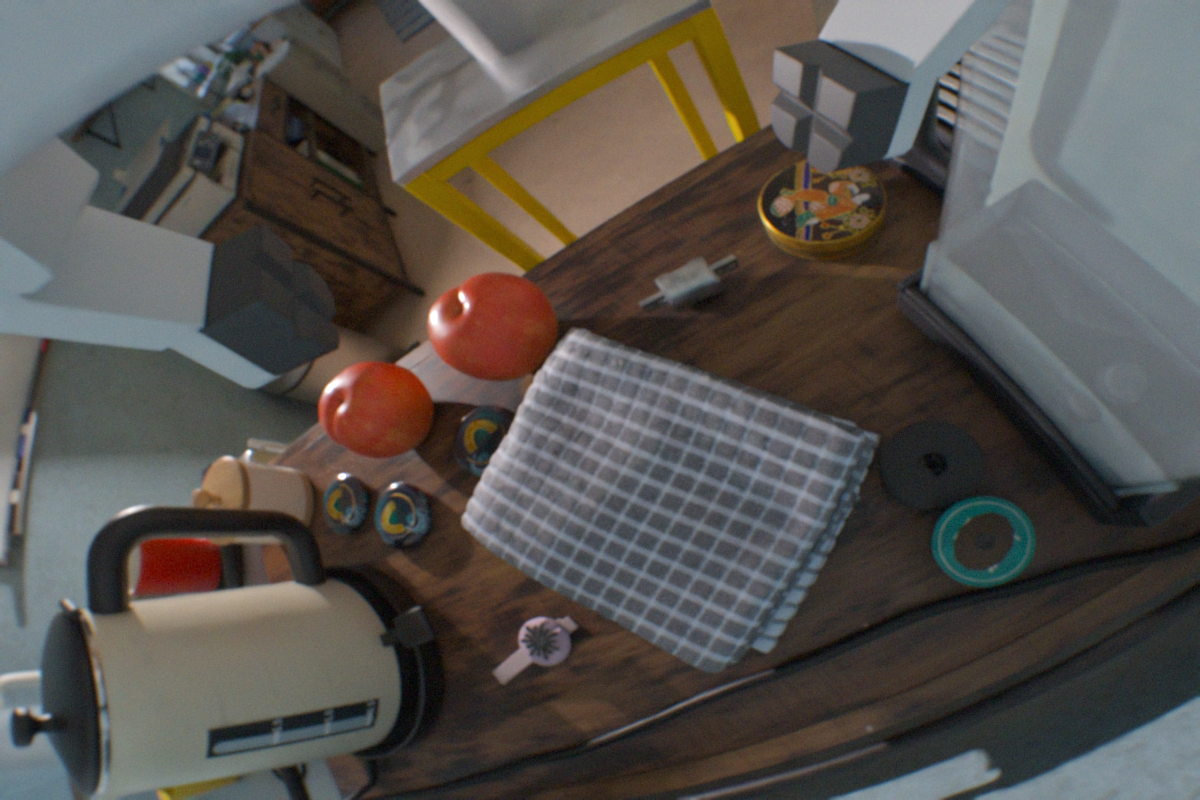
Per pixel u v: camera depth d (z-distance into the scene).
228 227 1.185
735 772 0.223
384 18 3.366
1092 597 0.180
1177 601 0.135
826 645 0.230
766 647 0.223
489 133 0.527
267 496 0.387
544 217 1.064
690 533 0.219
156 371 1.107
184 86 1.894
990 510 0.188
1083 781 0.119
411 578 0.357
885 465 0.231
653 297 0.314
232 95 1.759
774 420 0.205
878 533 0.237
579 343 0.263
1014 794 0.135
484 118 0.505
